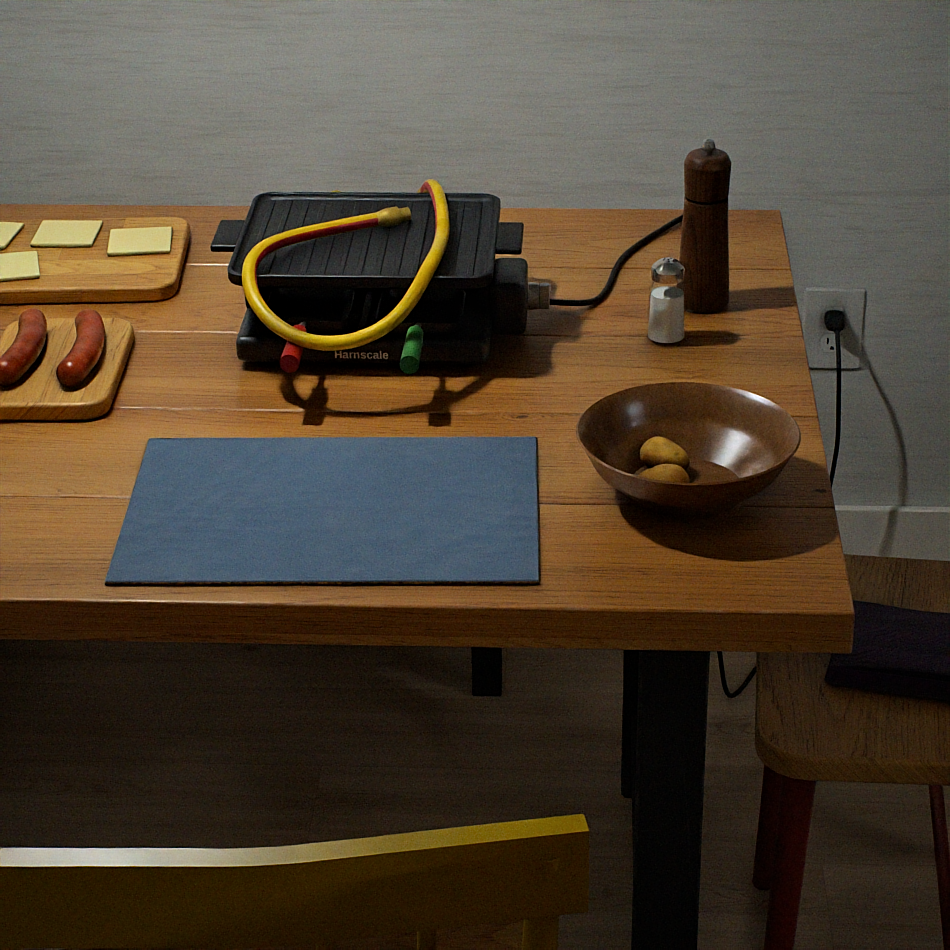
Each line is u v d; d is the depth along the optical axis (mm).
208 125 3043
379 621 1844
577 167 3045
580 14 2945
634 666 2755
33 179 3092
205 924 1404
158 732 2992
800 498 1988
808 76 2970
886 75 2964
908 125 2995
